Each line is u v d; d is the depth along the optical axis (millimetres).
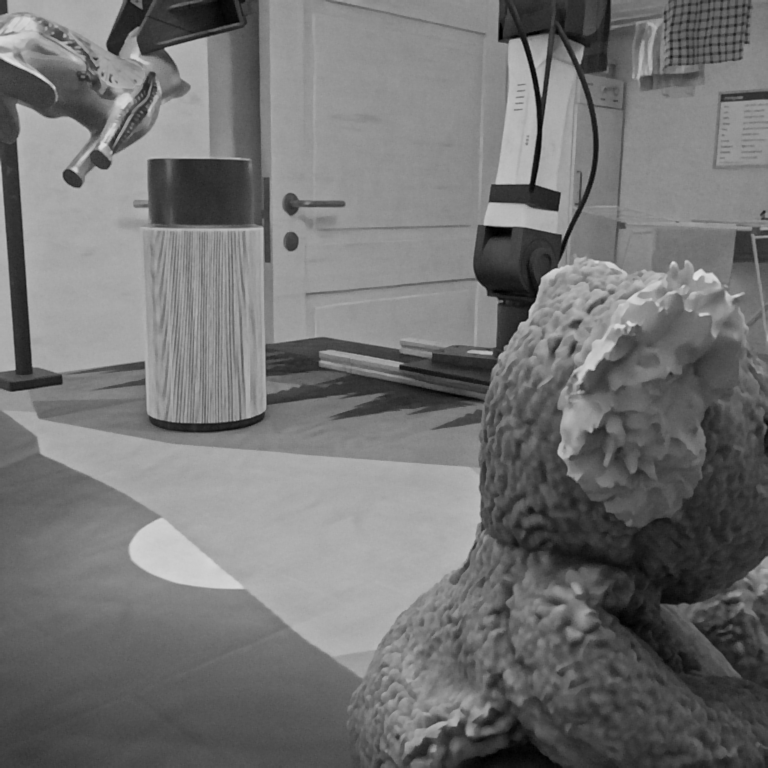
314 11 2193
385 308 2518
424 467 727
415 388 1022
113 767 344
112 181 1860
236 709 384
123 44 696
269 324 2242
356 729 312
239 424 837
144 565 530
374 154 2401
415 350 1221
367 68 2338
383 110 2401
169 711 381
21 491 658
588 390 235
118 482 681
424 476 704
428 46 2490
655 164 6574
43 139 1775
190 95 1915
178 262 793
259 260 834
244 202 815
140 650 432
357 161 2360
